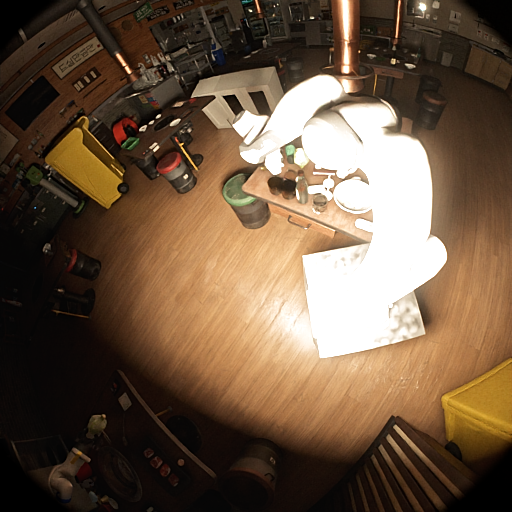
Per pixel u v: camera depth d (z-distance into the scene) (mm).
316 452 938
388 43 3077
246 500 583
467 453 440
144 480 523
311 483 822
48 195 2818
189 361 1450
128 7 1866
